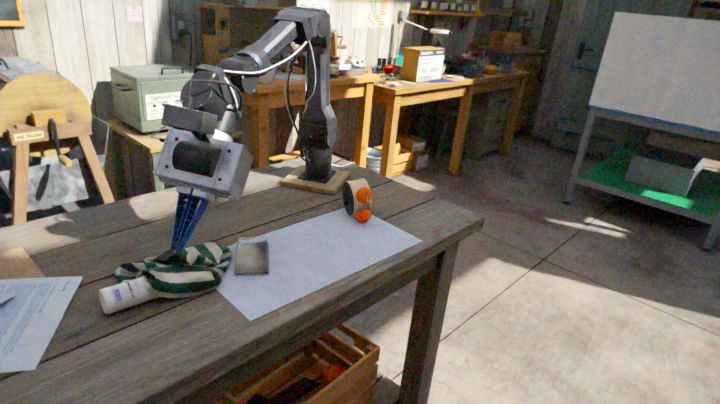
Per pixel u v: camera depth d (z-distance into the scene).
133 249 0.882
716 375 1.927
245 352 0.683
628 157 3.914
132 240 0.911
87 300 0.736
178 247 0.768
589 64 4.425
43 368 0.606
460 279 2.426
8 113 1.642
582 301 2.336
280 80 2.477
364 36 3.510
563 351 1.983
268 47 0.882
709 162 4.841
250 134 3.060
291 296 0.788
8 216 2.052
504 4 4.803
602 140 4.591
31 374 0.596
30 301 0.715
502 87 3.965
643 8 4.102
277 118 3.176
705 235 3.180
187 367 0.628
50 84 1.704
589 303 2.325
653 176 3.235
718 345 2.107
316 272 0.861
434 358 1.299
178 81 2.189
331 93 2.685
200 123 0.696
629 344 2.061
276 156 3.198
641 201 3.134
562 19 4.676
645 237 3.072
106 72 2.309
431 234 1.038
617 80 3.027
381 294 0.999
